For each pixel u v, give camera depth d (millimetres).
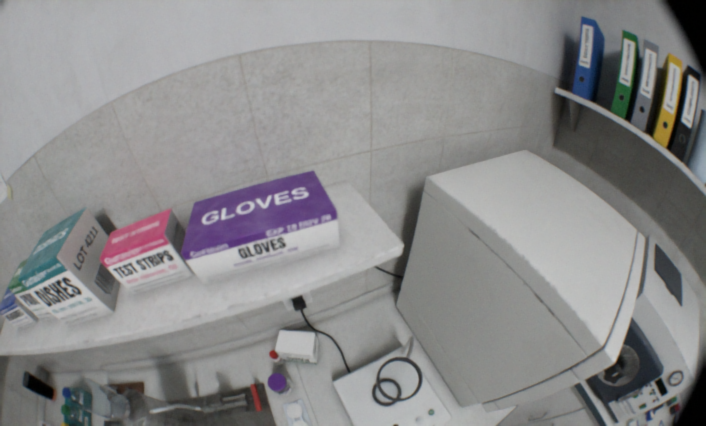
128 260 230
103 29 139
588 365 138
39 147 163
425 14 293
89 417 335
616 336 118
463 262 384
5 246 162
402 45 322
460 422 431
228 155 339
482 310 355
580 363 152
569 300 185
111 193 279
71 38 113
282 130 350
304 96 328
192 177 333
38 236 221
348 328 724
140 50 189
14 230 174
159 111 253
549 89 527
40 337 162
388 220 583
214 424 465
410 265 587
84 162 227
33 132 143
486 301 341
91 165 237
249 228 262
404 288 657
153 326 226
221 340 645
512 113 525
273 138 352
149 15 165
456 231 384
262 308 611
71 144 200
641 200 360
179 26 196
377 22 286
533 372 236
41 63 98
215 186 360
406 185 531
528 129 605
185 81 246
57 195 220
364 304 790
